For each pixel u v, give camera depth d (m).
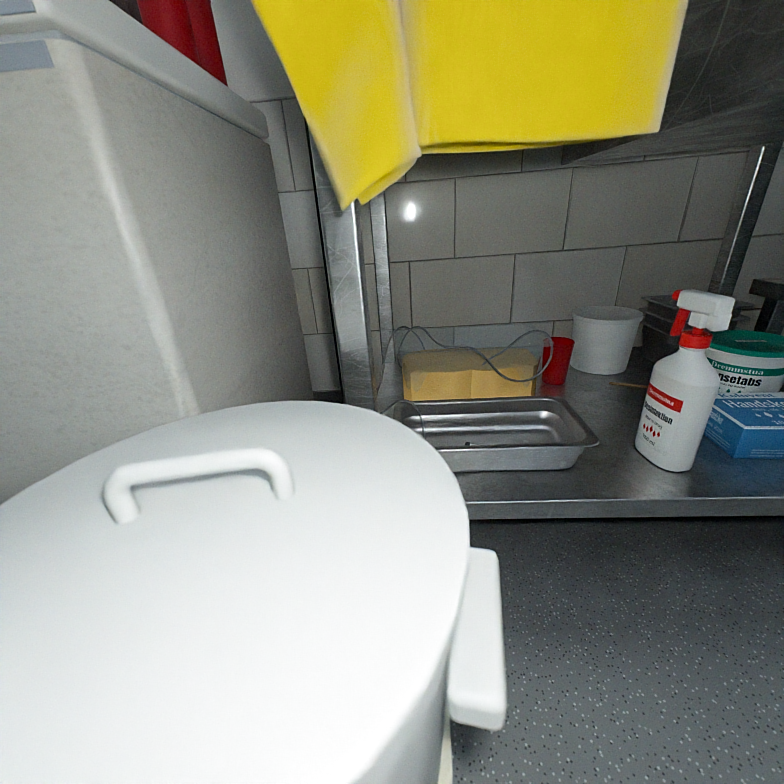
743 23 0.401
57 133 0.393
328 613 0.175
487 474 0.617
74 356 0.502
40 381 0.521
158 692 0.150
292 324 0.994
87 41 0.397
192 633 0.169
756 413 0.616
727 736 0.470
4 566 0.215
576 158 0.793
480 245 1.039
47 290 0.465
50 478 0.298
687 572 0.672
